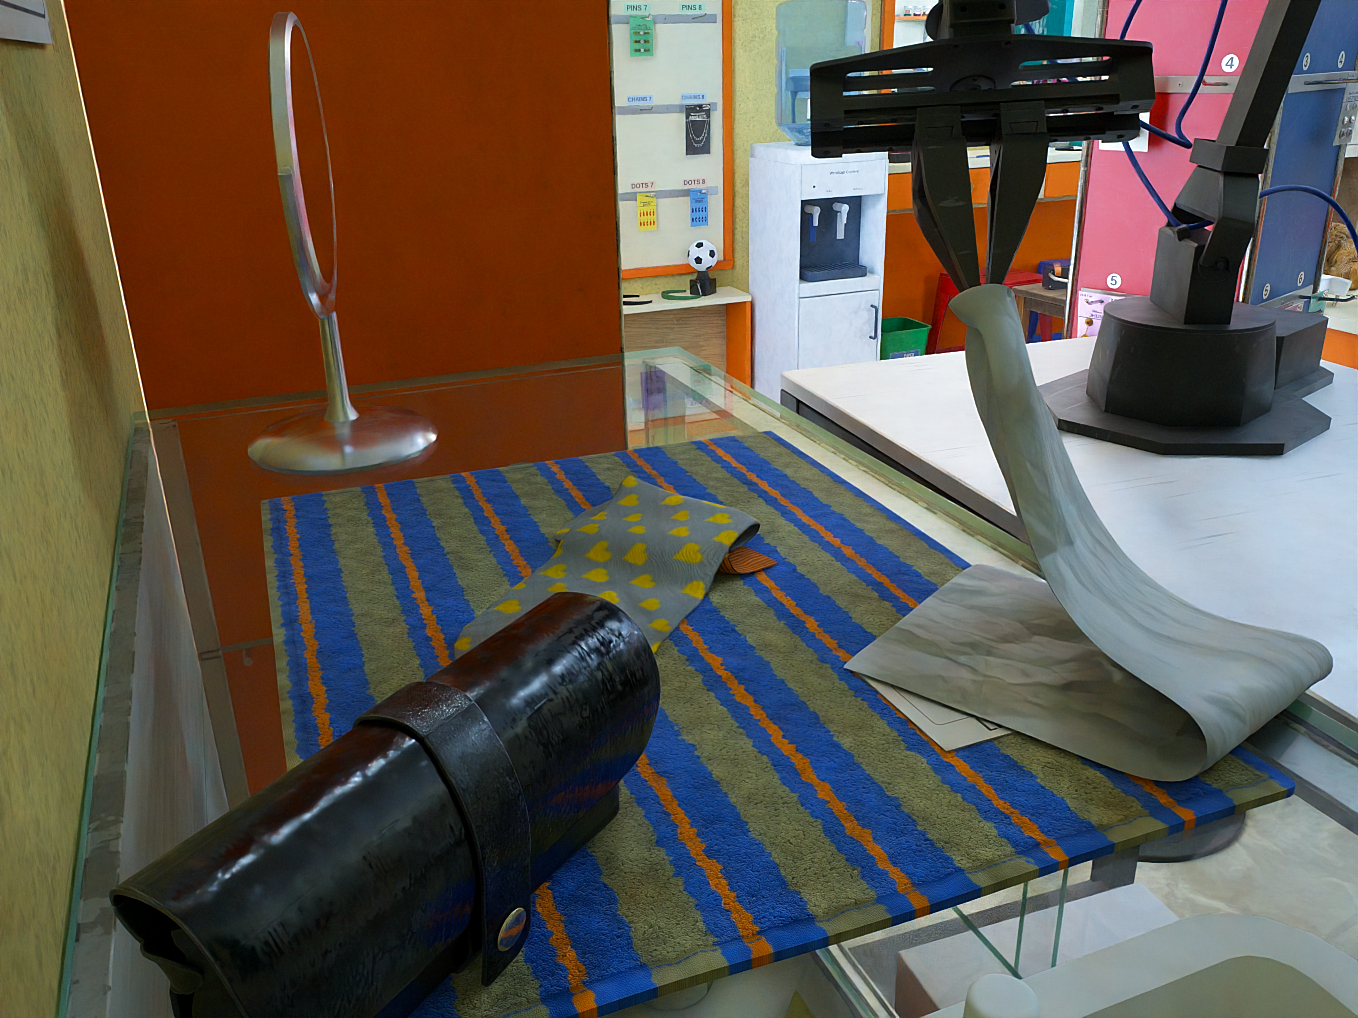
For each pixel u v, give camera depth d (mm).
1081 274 1625
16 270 472
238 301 1006
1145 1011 291
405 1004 298
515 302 1104
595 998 315
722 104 3555
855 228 3586
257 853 255
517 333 1115
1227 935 309
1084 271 1620
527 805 313
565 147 1071
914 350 3884
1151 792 397
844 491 670
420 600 548
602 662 349
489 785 299
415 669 486
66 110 782
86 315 690
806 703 455
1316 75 1426
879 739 430
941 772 410
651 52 3387
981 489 760
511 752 310
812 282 3458
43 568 419
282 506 666
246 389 1034
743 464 717
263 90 957
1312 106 1450
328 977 254
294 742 436
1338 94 1498
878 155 3389
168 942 254
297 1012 247
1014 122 497
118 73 913
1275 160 1417
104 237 902
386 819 276
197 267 984
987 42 490
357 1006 266
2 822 302
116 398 780
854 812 390
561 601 368
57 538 458
